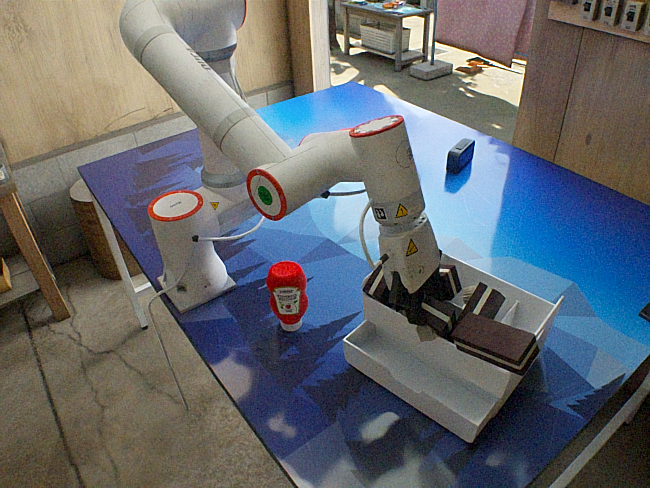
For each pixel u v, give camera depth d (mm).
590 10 1310
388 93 4316
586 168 1581
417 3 7499
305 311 999
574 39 1436
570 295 1066
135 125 2430
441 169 1539
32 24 1929
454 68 4840
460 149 1487
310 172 688
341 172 719
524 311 911
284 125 1854
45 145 2205
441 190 1438
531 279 1114
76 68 2129
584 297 1059
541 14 1489
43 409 1804
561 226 1275
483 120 3793
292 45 2723
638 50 1292
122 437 1708
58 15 1975
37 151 2195
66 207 2409
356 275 1151
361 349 962
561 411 834
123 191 1508
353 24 5967
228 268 1188
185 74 714
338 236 1275
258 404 877
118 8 2112
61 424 1751
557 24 1460
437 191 1434
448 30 4182
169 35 739
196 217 993
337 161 712
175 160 1661
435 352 843
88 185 1555
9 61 1943
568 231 1256
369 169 676
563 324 999
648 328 975
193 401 1832
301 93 2848
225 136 698
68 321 2190
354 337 931
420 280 751
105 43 2153
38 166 2229
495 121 3773
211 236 1049
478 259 1180
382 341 978
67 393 1866
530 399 859
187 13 789
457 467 764
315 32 2552
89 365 1980
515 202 1374
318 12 2503
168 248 1011
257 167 683
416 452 790
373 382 907
